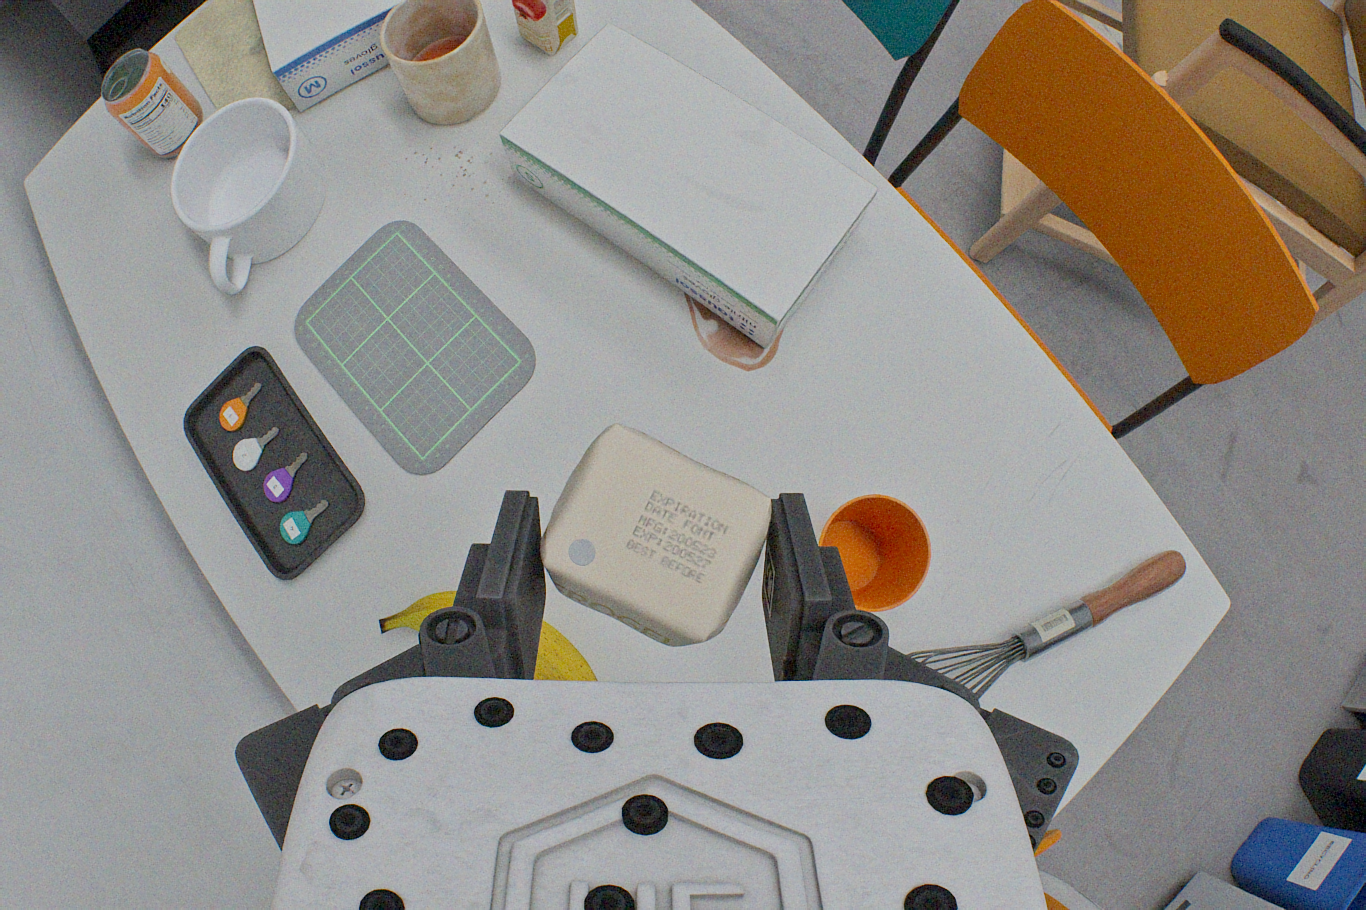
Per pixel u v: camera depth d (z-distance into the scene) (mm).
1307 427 1407
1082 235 1203
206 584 583
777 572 172
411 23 564
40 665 314
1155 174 661
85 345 573
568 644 536
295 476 565
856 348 604
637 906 81
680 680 558
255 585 551
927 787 98
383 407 576
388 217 604
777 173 548
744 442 588
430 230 603
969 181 1443
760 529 170
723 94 557
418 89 561
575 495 167
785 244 540
